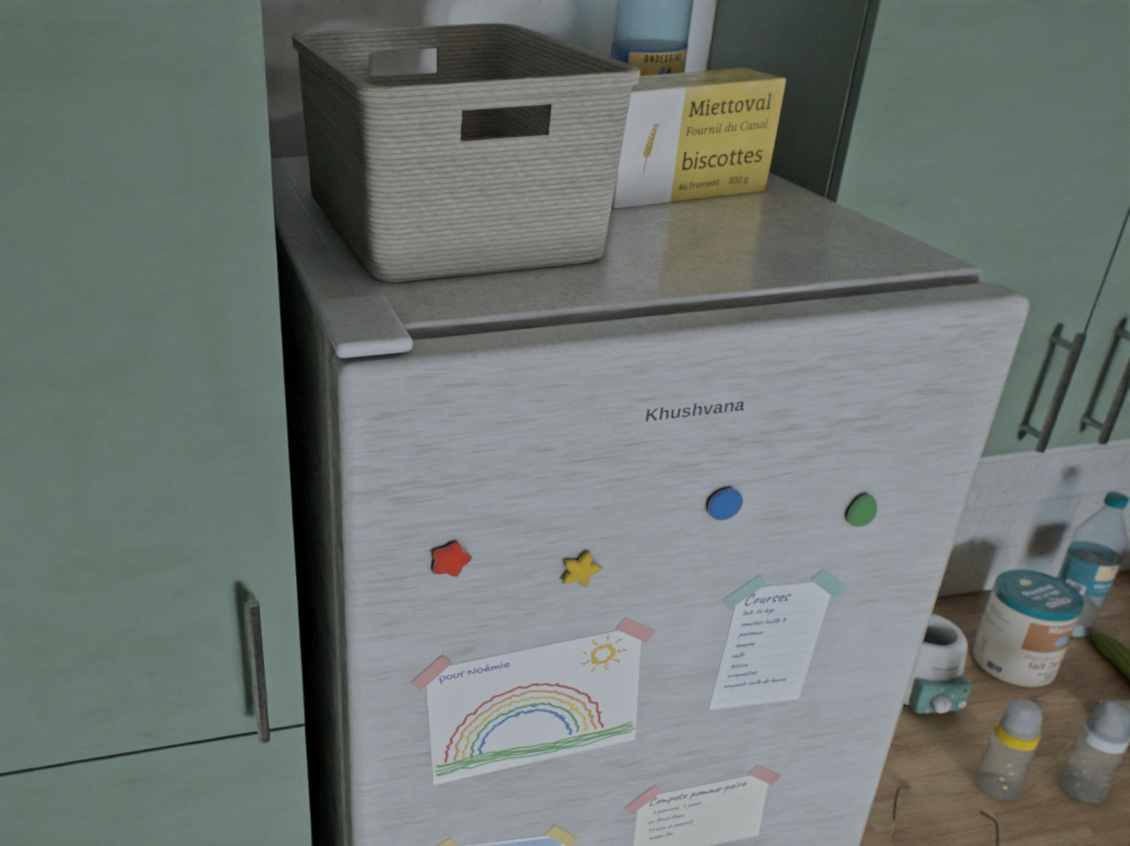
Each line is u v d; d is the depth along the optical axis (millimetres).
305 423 1037
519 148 893
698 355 844
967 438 949
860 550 989
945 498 979
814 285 914
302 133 1364
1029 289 1317
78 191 774
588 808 1087
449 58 1160
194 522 932
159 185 784
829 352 870
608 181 931
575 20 1369
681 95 1081
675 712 1044
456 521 874
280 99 1338
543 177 912
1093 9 1152
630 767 1070
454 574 888
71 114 747
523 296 899
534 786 1054
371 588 889
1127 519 2043
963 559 2004
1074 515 2008
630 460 881
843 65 1161
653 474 894
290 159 1330
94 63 735
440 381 806
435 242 919
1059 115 1206
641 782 1085
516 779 1043
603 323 854
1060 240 1291
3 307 803
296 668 1039
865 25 1122
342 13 1304
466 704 978
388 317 830
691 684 1030
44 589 933
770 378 871
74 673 984
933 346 890
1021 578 1830
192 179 787
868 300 889
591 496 891
